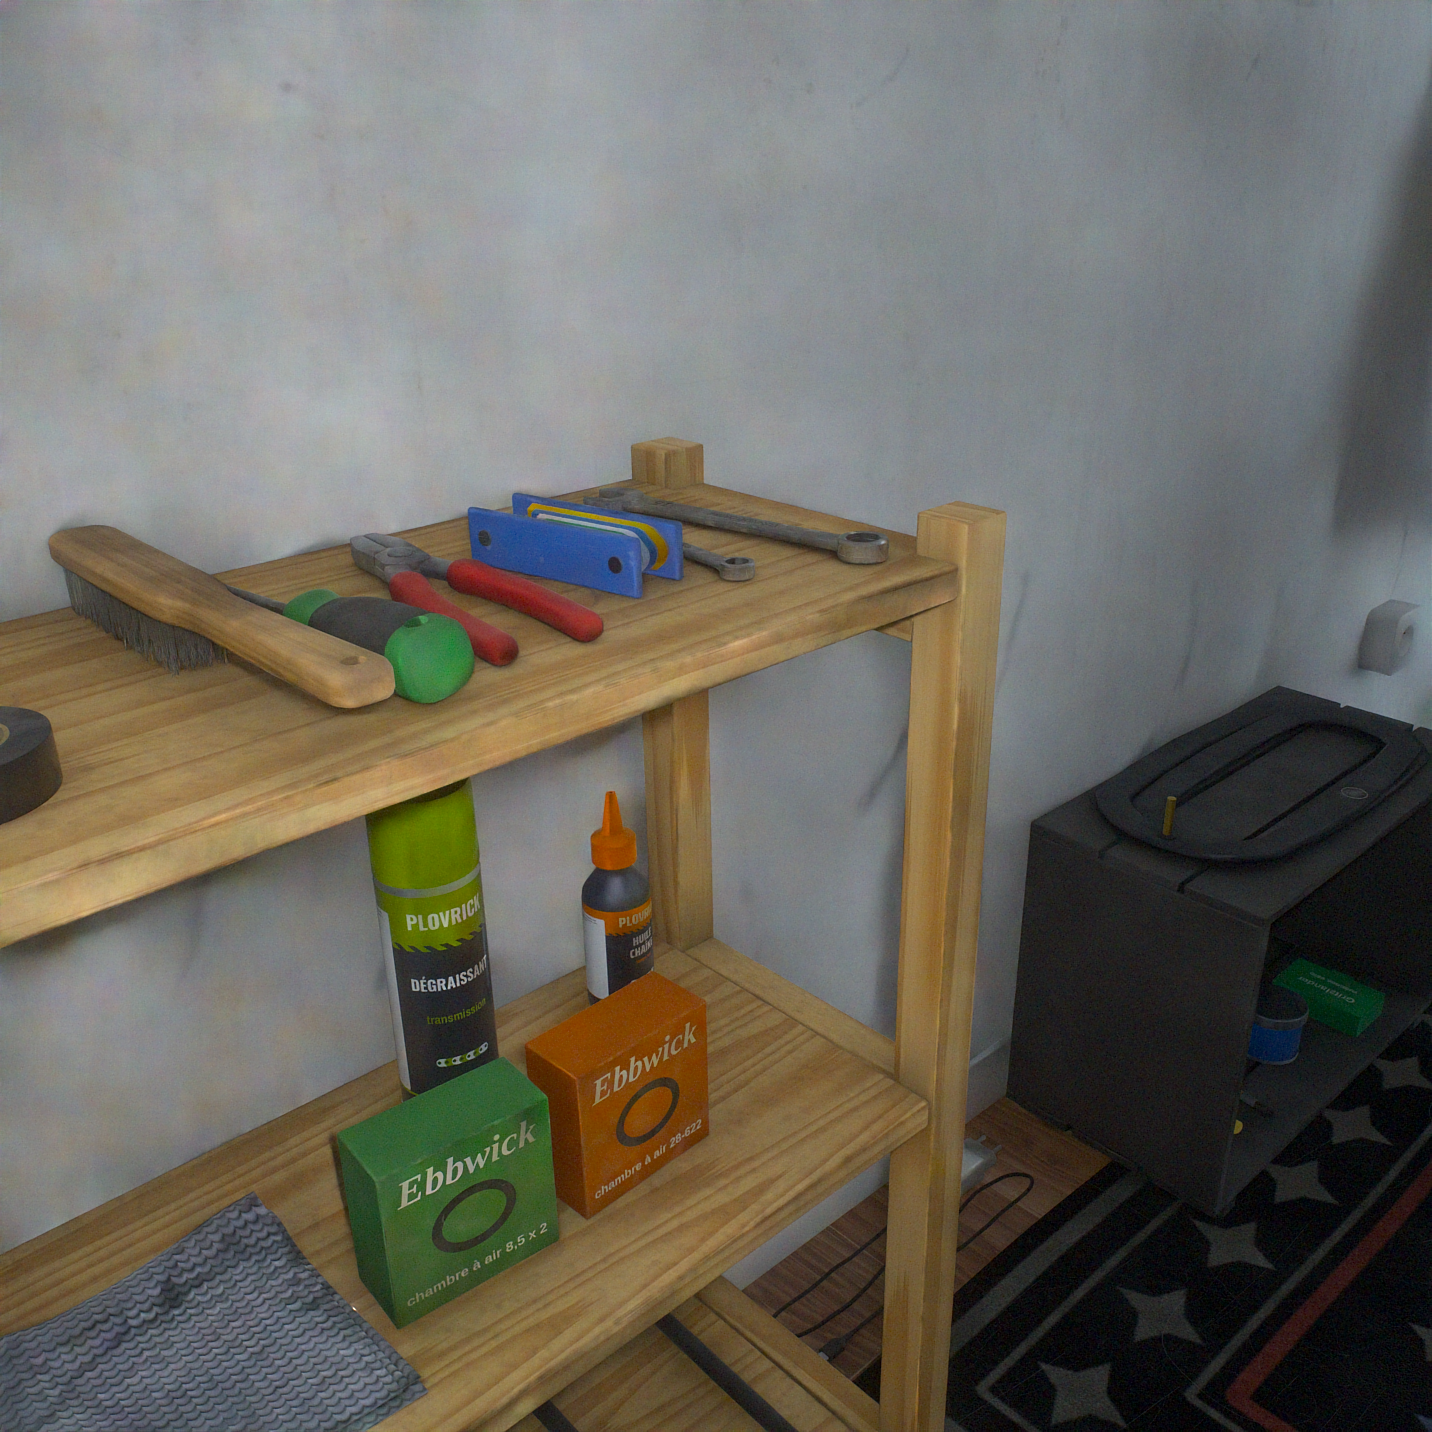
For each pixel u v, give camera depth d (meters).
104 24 0.584
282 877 0.763
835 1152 0.753
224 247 0.644
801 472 0.952
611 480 0.841
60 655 0.570
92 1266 0.687
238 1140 0.771
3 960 0.669
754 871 1.042
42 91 0.575
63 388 0.614
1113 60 1.057
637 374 0.831
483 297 0.745
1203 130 1.167
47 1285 0.677
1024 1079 1.344
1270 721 1.408
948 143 0.958
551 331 0.780
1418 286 1.546
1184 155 1.159
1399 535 1.716
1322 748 1.378
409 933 0.724
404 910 0.719
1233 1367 1.093
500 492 0.788
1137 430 1.232
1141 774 1.302
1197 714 1.476
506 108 0.722
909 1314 0.866
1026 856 1.314
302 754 0.477
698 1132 0.759
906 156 0.934
